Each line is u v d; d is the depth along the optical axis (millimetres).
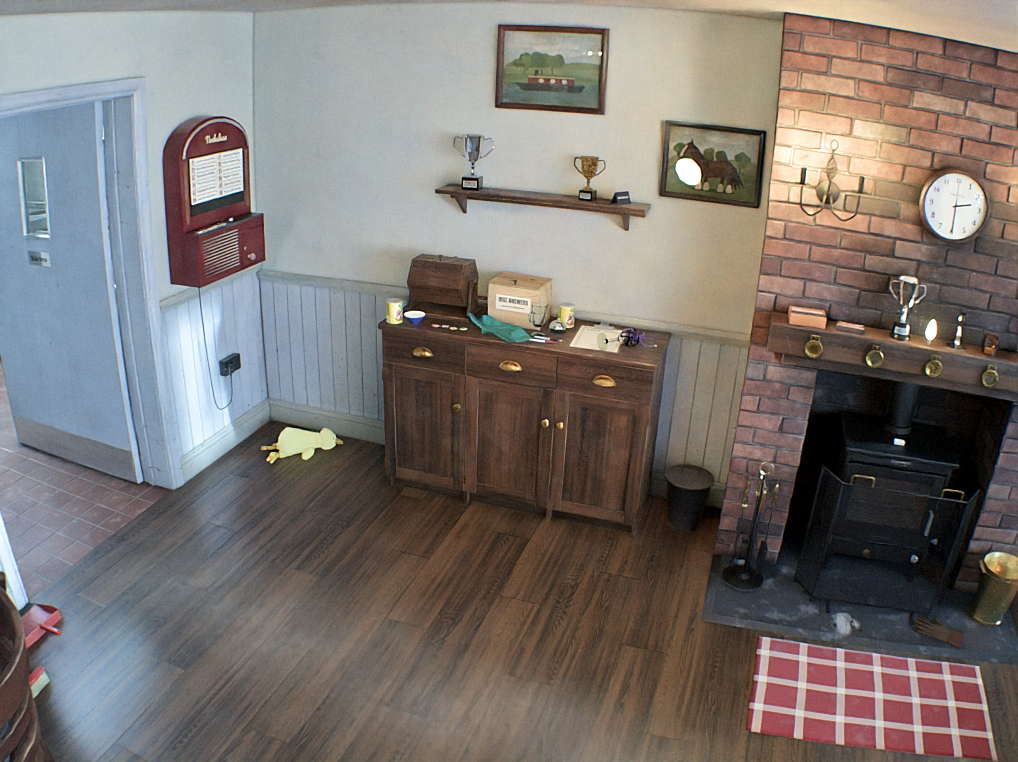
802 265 3019
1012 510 3038
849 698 2671
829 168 2792
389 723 2574
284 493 3960
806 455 3696
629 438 3536
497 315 3748
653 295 3725
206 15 3495
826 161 2846
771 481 3199
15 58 2470
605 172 3591
